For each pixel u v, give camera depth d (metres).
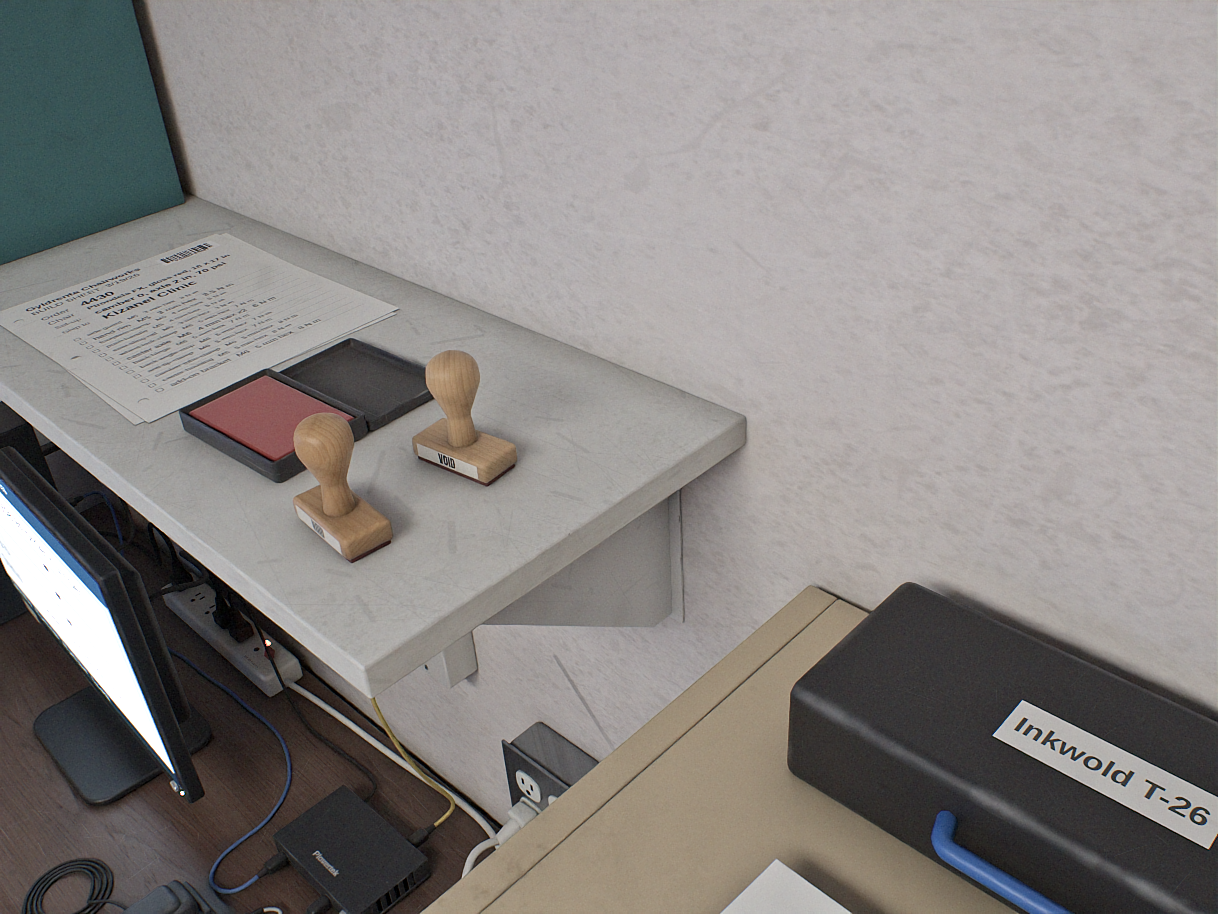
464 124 0.781
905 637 0.579
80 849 1.287
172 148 1.130
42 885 1.242
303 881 1.234
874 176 0.567
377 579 0.592
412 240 0.892
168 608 1.651
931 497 0.633
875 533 0.676
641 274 0.721
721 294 0.679
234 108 1.003
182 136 1.102
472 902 0.537
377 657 0.541
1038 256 0.523
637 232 0.707
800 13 0.555
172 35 1.025
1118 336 0.512
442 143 0.808
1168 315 0.491
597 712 1.018
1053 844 0.474
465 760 1.291
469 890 0.543
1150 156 0.466
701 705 0.638
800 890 0.509
